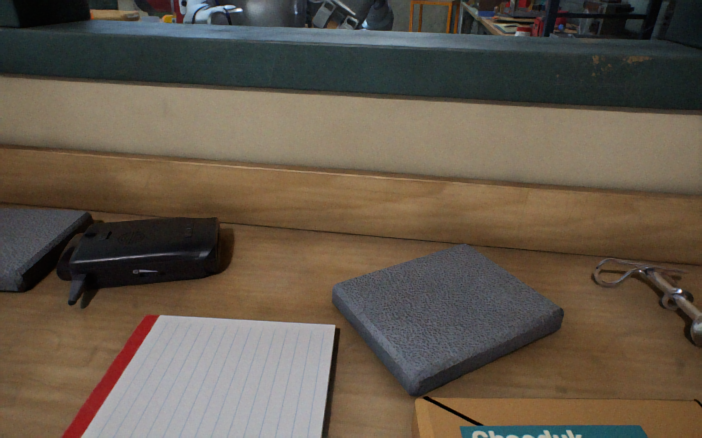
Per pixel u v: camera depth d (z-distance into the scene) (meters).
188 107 0.489
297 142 0.489
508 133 0.453
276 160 0.502
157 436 0.273
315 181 0.487
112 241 0.423
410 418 0.301
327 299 0.409
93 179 0.526
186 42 0.451
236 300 0.405
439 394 0.319
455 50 0.419
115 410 0.288
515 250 0.487
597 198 0.451
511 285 0.394
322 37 0.464
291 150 0.494
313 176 0.485
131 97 0.494
